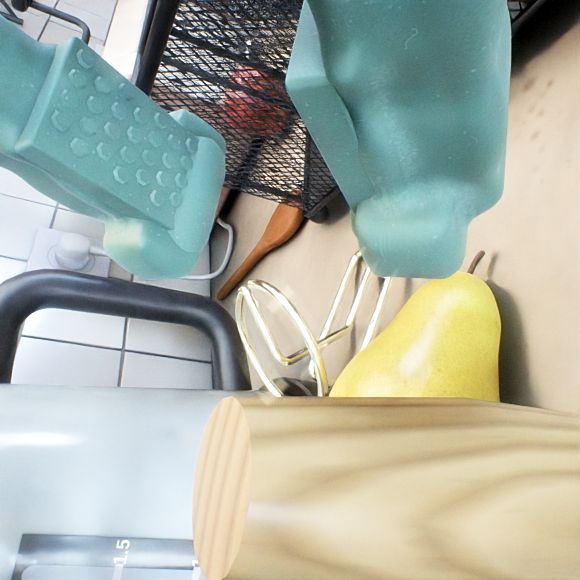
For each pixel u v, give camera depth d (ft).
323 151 0.206
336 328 1.092
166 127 0.316
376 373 0.588
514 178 0.718
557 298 0.615
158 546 0.718
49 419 0.766
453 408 0.194
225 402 0.178
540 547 0.173
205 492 0.177
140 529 0.717
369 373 0.595
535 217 0.670
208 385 1.802
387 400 0.194
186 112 0.340
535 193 0.678
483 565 0.166
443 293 0.643
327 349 1.109
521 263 0.675
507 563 0.169
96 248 1.848
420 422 0.180
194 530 0.180
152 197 0.304
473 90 0.169
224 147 0.362
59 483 0.704
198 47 0.760
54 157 0.255
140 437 0.791
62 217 2.024
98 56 0.277
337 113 0.182
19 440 0.722
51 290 0.931
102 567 0.689
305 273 1.297
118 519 0.711
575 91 0.654
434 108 0.179
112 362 1.698
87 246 1.823
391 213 0.230
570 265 0.608
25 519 0.671
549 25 0.718
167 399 0.895
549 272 0.633
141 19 1.931
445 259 0.235
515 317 0.666
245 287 0.855
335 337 0.897
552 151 0.667
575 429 0.213
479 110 0.176
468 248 0.773
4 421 0.738
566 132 0.653
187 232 0.322
